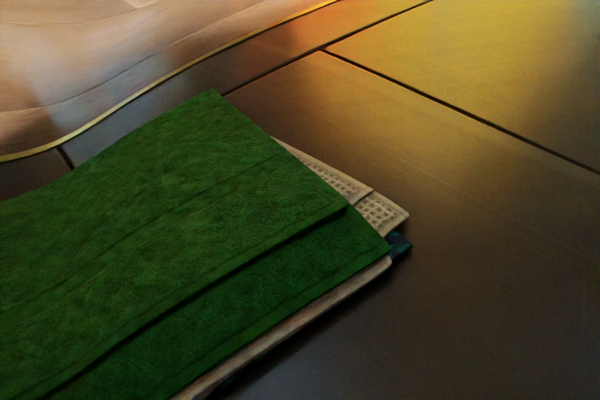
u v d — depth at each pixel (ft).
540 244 1.037
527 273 0.982
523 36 1.749
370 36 1.786
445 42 1.728
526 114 1.389
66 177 1.125
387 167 1.237
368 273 0.951
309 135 1.345
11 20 2.164
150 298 0.841
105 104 1.586
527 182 1.181
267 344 0.839
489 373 0.831
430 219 1.101
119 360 0.767
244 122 1.226
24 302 0.839
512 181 1.185
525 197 1.143
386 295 0.953
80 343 0.773
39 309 0.826
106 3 2.494
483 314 0.915
